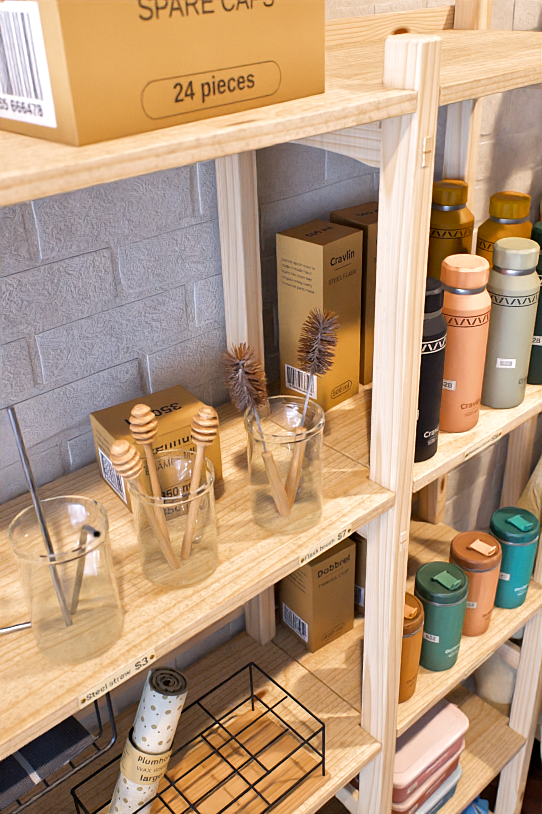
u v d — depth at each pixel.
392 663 1.064
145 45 0.559
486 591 1.249
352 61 0.882
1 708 0.675
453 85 0.734
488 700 1.659
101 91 0.546
